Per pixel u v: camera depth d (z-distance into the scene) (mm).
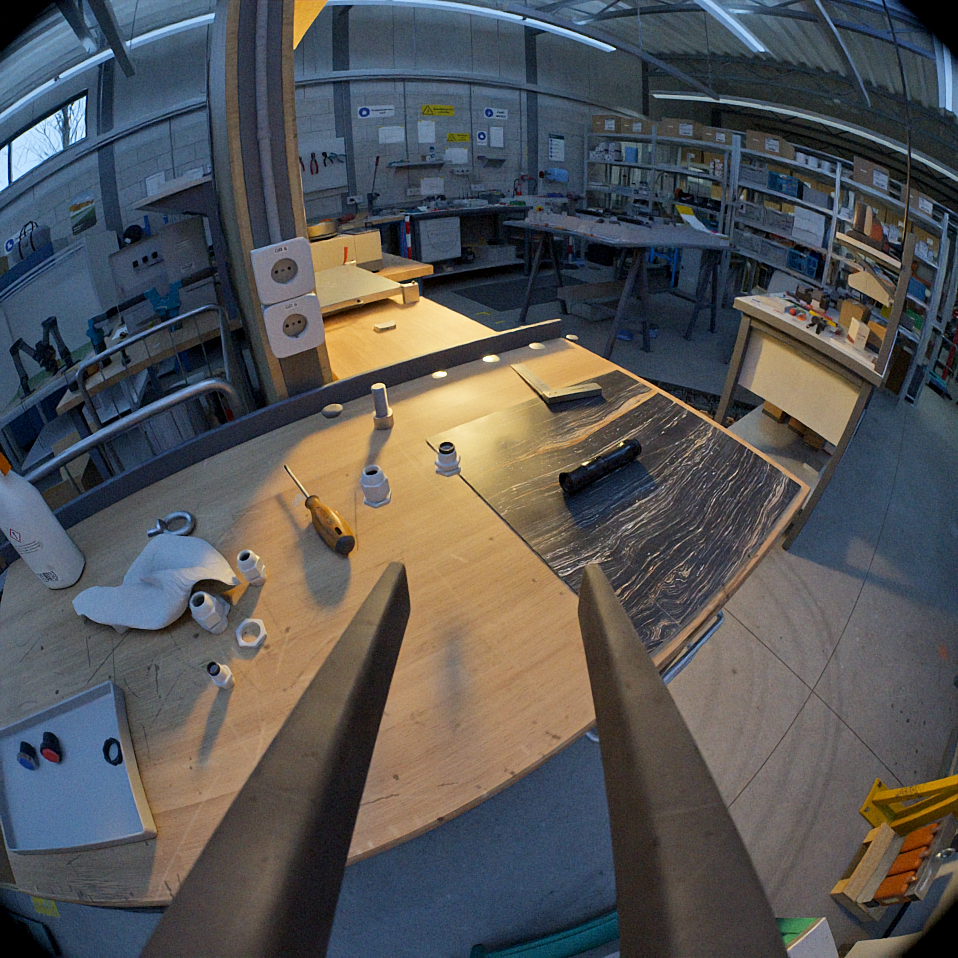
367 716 63
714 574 390
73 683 266
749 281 4043
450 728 294
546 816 851
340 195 3534
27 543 296
